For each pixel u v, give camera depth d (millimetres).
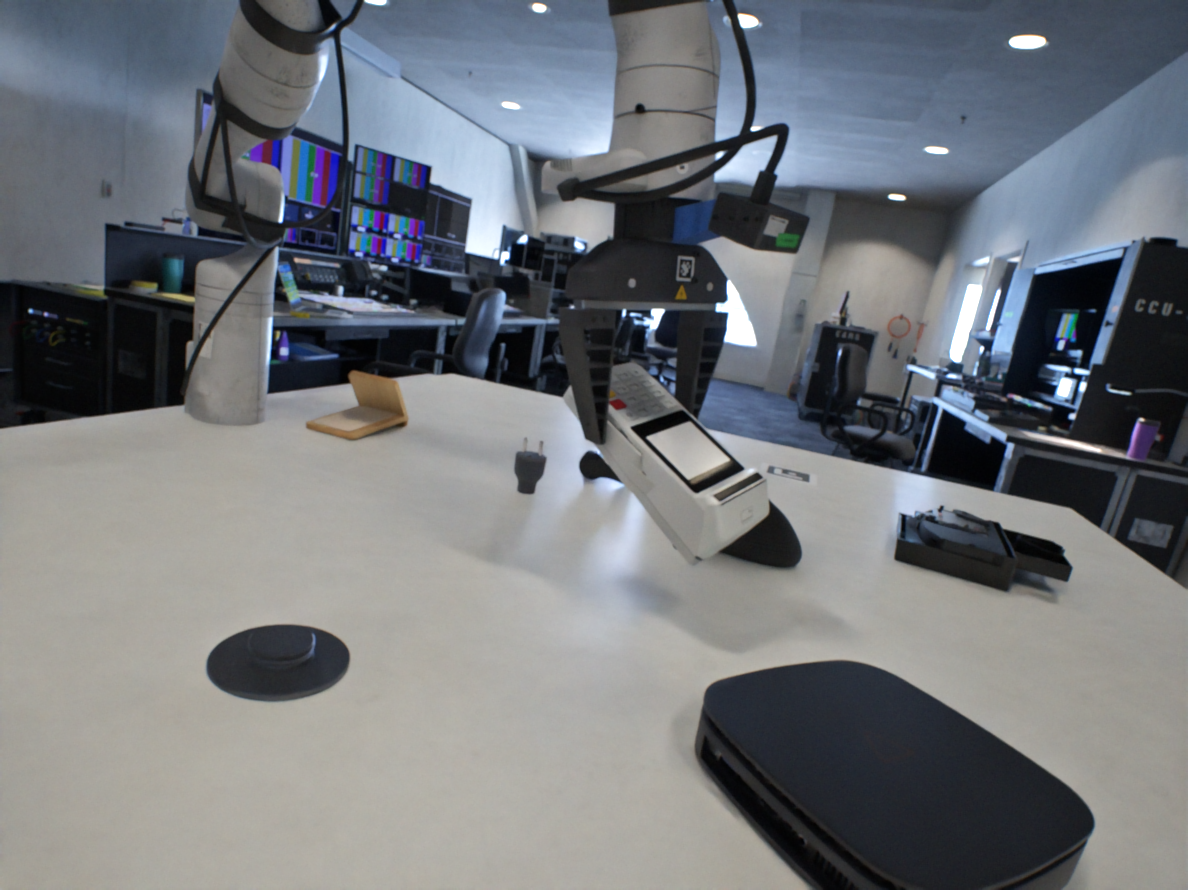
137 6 4678
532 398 1496
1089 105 5121
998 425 3477
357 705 390
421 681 422
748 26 4813
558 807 339
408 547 616
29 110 4191
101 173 4711
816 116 6599
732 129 7596
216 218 836
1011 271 7135
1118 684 578
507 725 395
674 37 430
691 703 447
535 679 445
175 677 386
